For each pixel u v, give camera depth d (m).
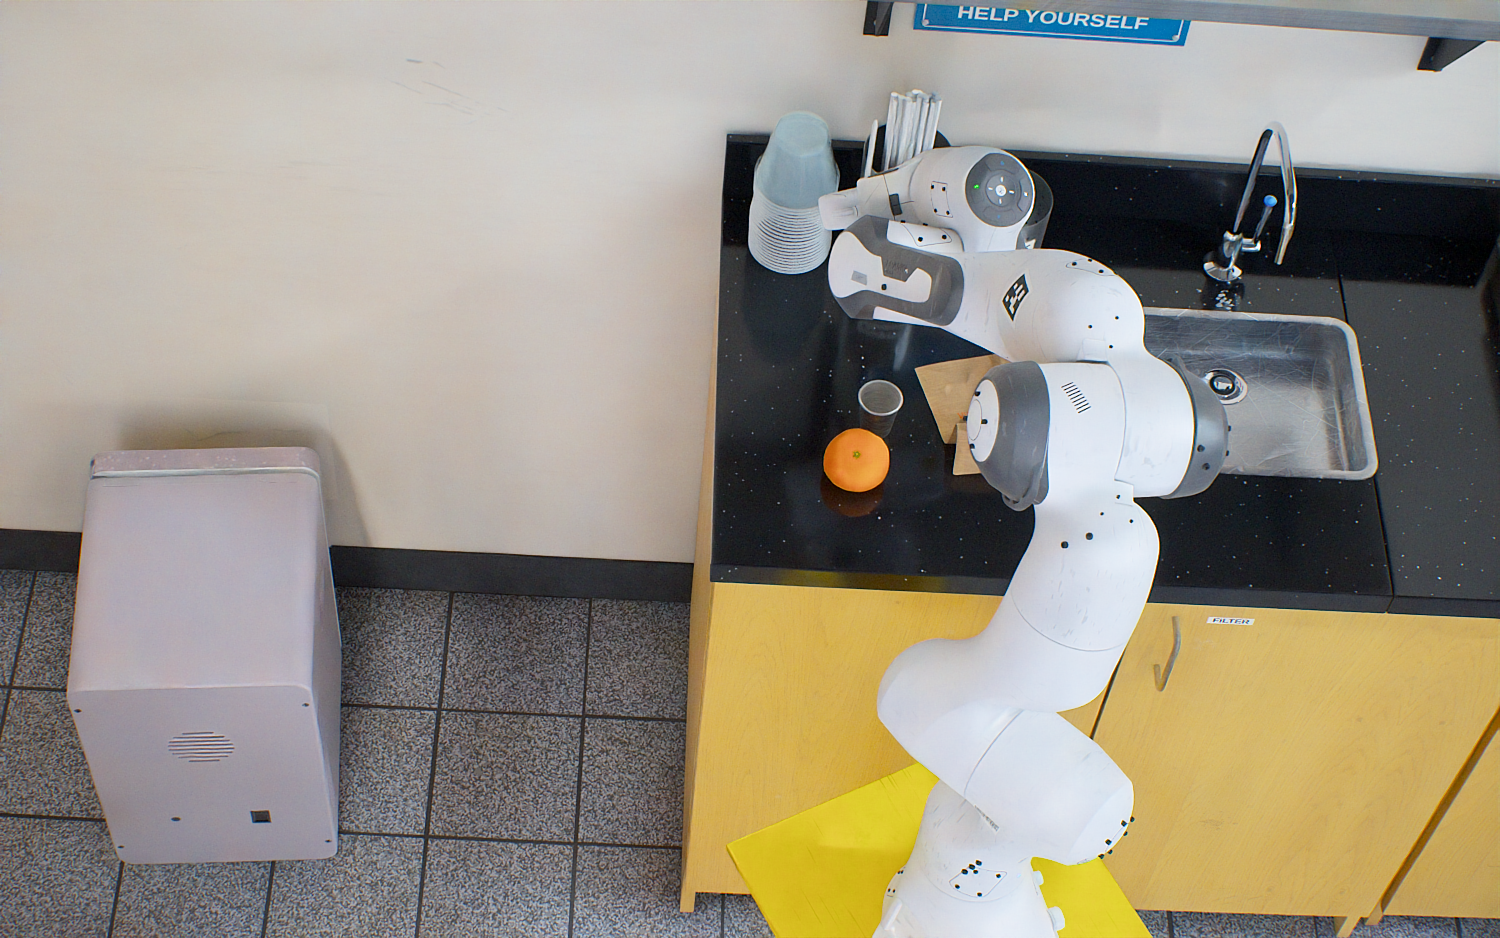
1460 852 3.094
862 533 2.555
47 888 3.234
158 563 2.996
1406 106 2.719
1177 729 2.814
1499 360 2.749
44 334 3.100
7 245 2.961
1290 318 2.766
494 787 3.367
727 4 2.620
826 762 2.891
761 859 2.447
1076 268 2.029
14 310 3.062
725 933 3.255
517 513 3.401
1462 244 2.854
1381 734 2.815
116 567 2.989
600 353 3.110
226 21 2.652
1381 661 2.686
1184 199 2.817
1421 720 2.788
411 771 3.374
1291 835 3.021
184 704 2.926
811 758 2.884
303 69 2.710
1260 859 3.074
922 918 2.323
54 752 3.358
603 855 3.314
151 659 2.913
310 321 3.069
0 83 2.734
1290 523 2.594
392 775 3.369
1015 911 2.307
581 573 3.509
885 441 2.629
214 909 3.231
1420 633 2.638
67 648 3.459
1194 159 2.798
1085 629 1.970
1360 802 2.949
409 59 2.695
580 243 2.939
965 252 2.170
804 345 2.703
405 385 3.171
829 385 2.671
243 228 2.928
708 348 3.097
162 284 3.016
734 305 2.732
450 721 3.426
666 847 3.329
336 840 3.248
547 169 2.835
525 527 3.428
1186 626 2.635
